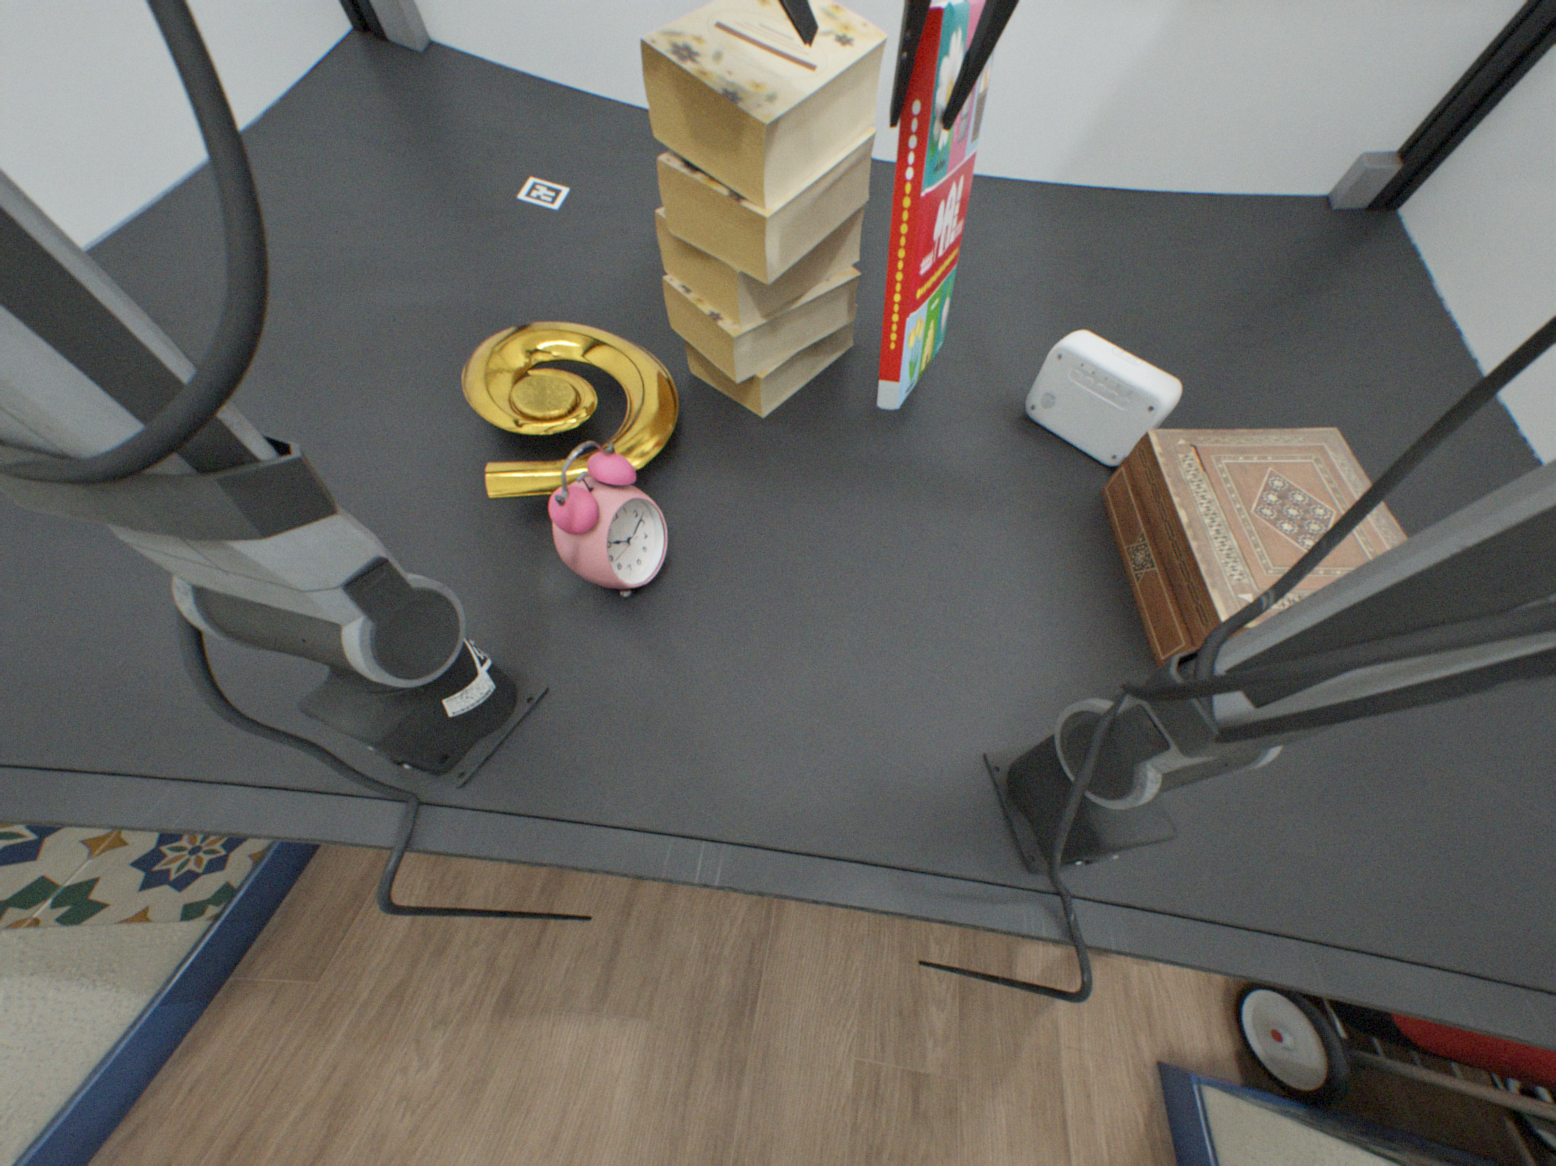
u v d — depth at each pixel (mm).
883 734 411
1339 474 463
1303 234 773
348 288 581
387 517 463
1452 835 412
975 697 432
